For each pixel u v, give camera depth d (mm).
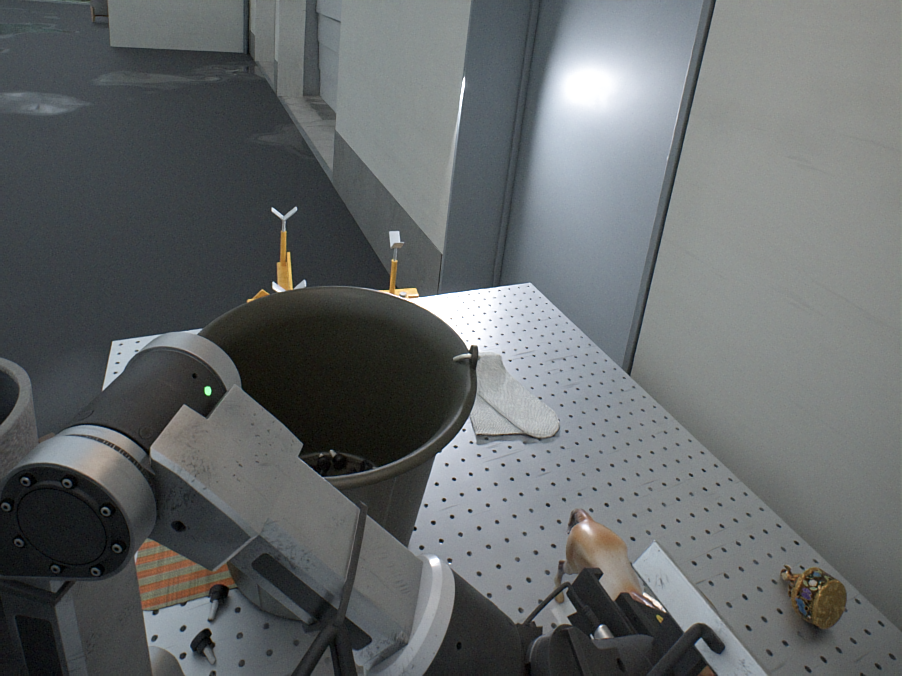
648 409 937
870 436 796
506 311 1183
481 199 2141
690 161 1074
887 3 764
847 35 812
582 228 1786
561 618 605
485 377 960
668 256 1130
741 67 970
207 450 251
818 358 860
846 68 814
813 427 870
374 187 2980
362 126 3192
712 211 1031
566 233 1864
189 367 286
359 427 771
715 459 847
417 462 498
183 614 571
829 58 835
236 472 253
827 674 580
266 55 8975
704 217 1047
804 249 876
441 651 256
